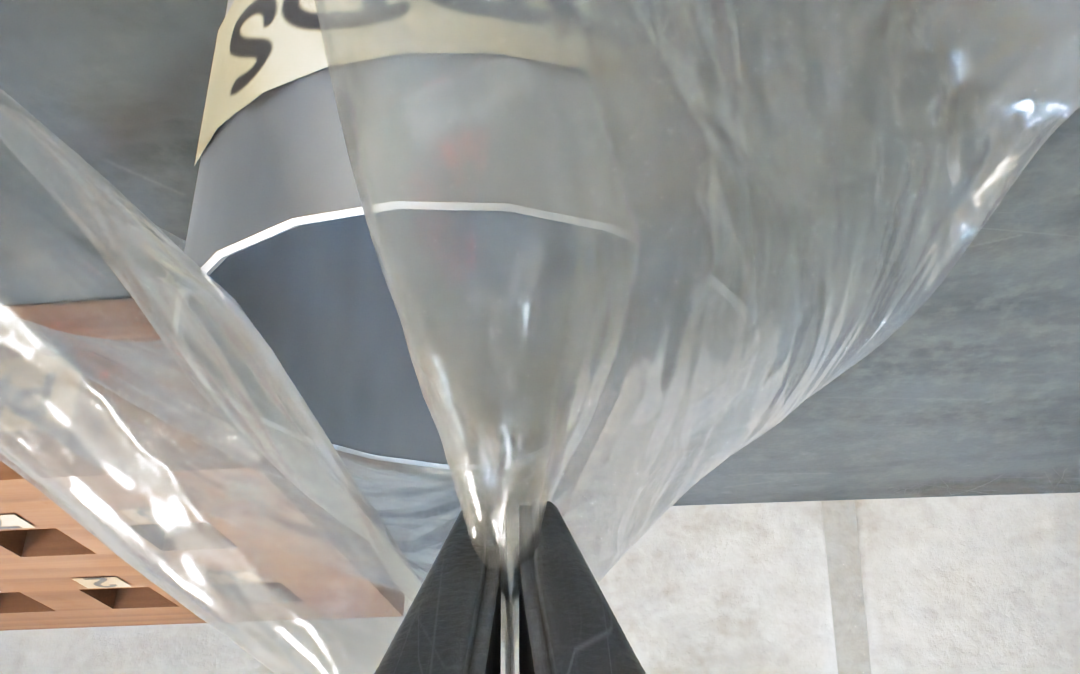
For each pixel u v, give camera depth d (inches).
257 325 7.46
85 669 16.20
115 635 16.36
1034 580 14.97
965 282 10.35
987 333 11.16
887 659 14.78
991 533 15.31
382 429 7.93
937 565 15.22
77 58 7.95
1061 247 9.84
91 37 7.77
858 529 15.62
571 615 3.13
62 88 8.22
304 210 5.38
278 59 5.92
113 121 8.52
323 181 5.42
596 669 2.88
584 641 3.01
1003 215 9.44
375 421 7.94
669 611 15.41
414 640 3.00
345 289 8.18
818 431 13.20
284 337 7.65
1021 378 11.98
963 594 15.01
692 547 15.75
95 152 8.85
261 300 7.55
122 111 8.42
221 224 5.70
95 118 8.50
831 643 14.99
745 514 15.85
